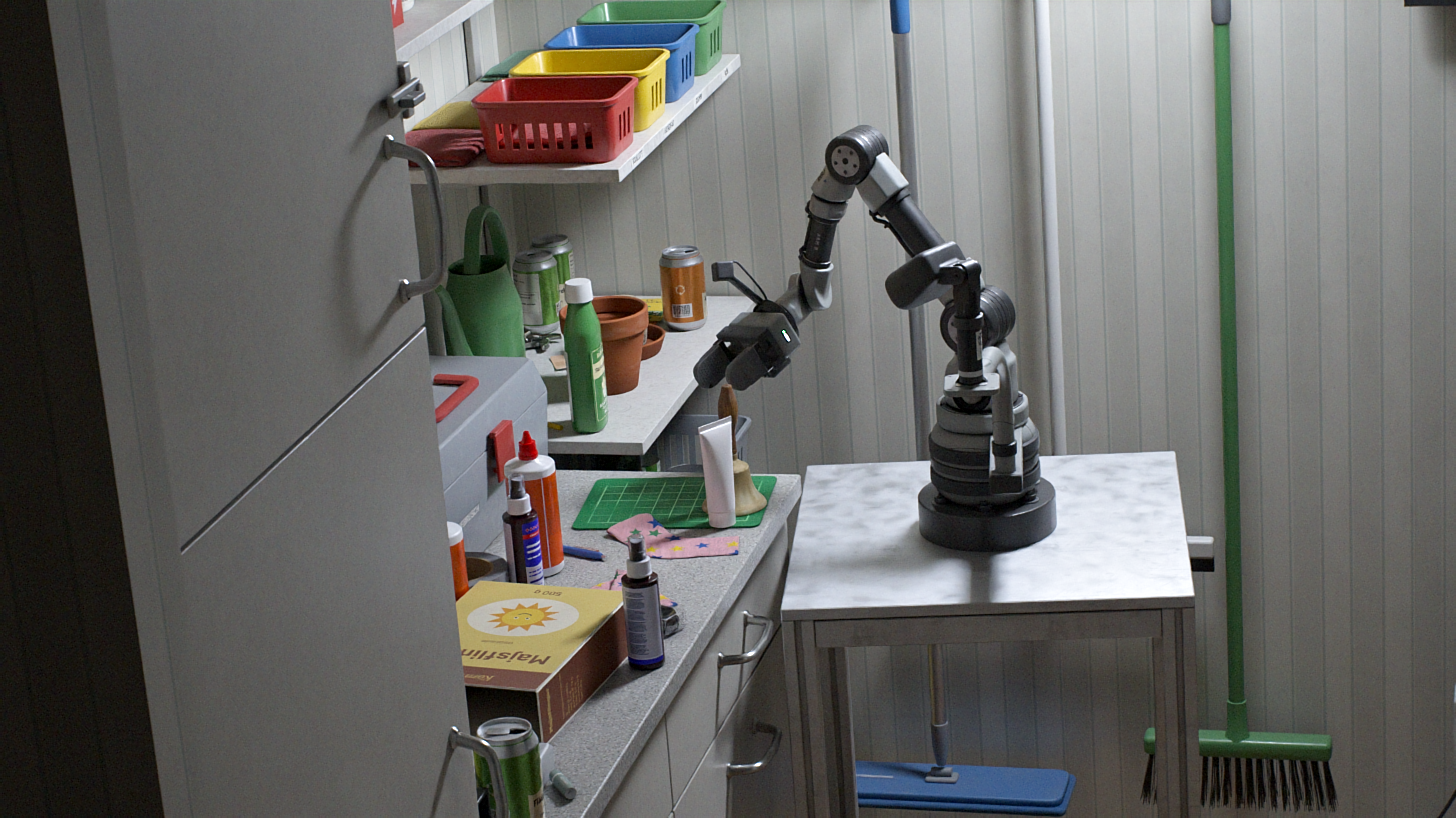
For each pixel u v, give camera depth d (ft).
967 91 14.805
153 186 7.273
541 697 10.805
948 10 14.700
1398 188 14.429
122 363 6.818
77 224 6.610
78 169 6.605
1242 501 15.126
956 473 12.905
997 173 14.900
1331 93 14.365
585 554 12.505
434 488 9.120
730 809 12.451
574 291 13.478
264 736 7.937
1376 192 14.462
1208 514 15.192
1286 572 15.187
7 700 7.057
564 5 15.183
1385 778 15.408
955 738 15.942
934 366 15.305
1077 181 14.812
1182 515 13.122
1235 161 14.584
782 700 13.270
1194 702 12.454
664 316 14.955
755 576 12.796
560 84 13.549
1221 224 14.479
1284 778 15.323
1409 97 14.279
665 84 14.098
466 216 14.936
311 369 8.209
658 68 13.777
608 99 13.084
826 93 14.988
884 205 12.856
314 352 8.227
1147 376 15.041
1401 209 14.458
